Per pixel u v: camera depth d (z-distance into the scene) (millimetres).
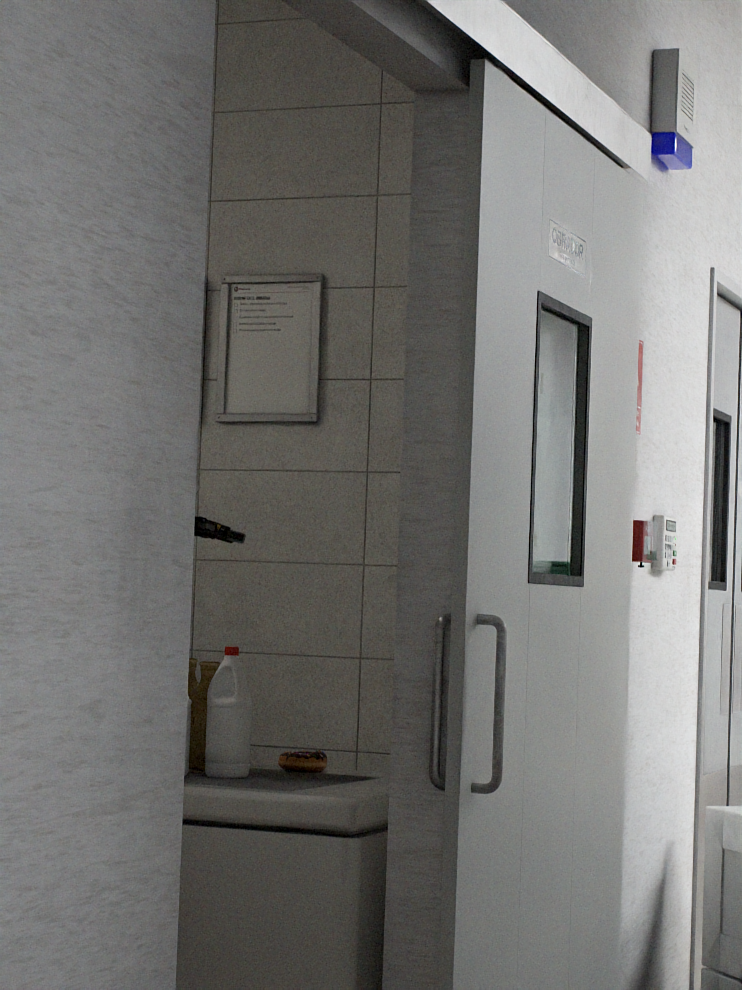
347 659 4601
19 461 2283
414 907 3600
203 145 2688
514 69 3694
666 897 5106
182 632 2655
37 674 2326
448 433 3628
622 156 4384
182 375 2643
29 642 2309
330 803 3837
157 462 2584
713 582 5667
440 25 3506
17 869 2294
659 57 4835
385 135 4640
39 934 2340
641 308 4785
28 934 2318
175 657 2638
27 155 2288
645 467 4844
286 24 4742
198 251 2679
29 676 2310
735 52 5682
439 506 3626
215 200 4781
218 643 4713
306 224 4696
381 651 4574
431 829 3597
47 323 2333
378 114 4649
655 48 4864
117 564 2493
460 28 3427
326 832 3860
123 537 2506
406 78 3594
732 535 5900
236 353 4733
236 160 4767
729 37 5608
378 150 4645
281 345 4695
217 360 4755
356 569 4605
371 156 4649
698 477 5354
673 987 5190
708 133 5394
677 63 4819
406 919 3604
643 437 4822
